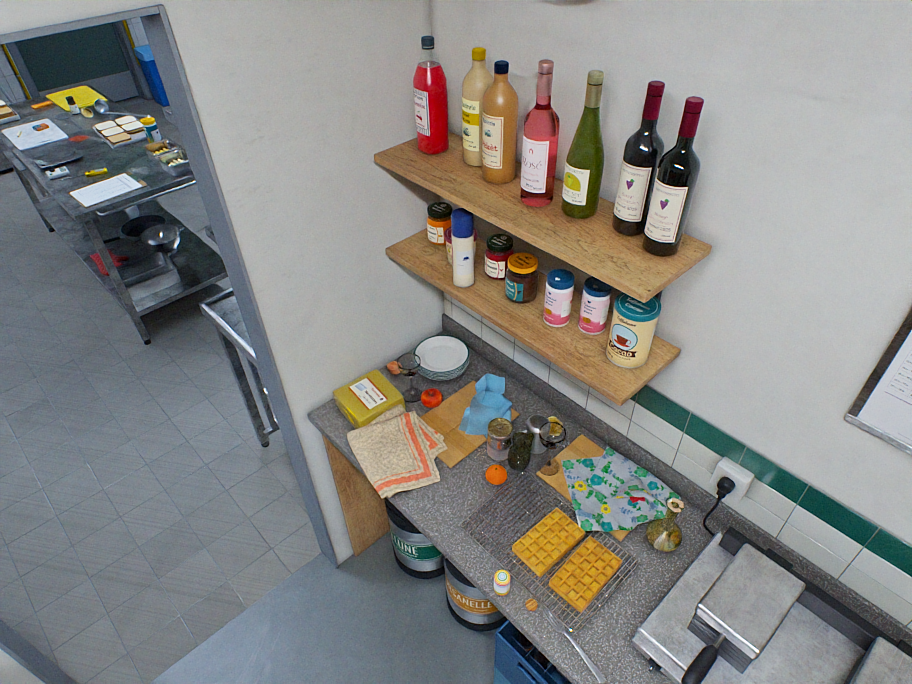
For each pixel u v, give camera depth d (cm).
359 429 183.3
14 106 400.5
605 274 119.4
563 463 179.2
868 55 93.0
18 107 399.2
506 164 143.2
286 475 289.5
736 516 159.1
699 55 111.3
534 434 176.7
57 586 250.7
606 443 185.2
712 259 129.5
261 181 145.7
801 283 117.7
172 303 387.8
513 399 199.2
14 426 314.2
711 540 149.9
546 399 197.5
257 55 130.7
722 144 116.1
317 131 149.6
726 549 147.3
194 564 256.9
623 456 178.7
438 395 193.6
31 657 171.9
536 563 152.4
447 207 175.3
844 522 136.2
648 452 174.1
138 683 223.1
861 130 98.3
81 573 254.7
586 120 121.4
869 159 99.4
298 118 144.4
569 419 192.7
